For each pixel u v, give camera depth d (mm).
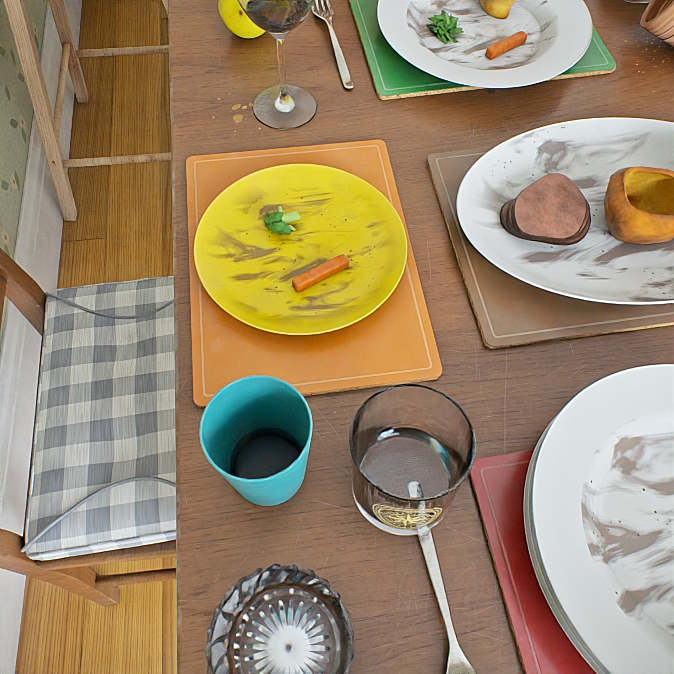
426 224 599
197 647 414
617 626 381
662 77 711
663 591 406
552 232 556
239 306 524
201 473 473
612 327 537
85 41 1893
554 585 389
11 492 1112
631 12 770
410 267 566
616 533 423
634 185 577
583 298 518
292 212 575
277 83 697
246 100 682
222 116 669
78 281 1457
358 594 432
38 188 1419
